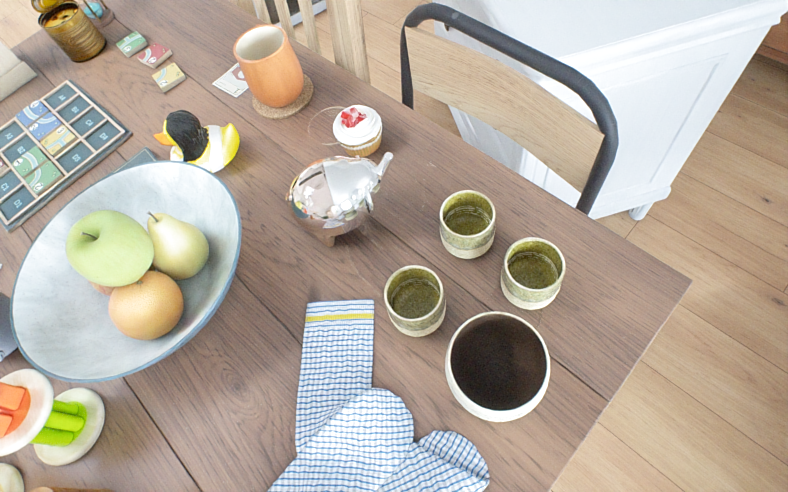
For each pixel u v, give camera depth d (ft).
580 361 1.545
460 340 1.462
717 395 3.606
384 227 1.909
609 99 2.804
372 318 1.706
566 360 1.552
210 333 1.778
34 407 1.423
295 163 2.135
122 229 1.505
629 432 3.567
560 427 1.456
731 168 4.561
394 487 1.419
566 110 1.865
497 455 1.442
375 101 2.259
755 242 4.162
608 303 1.626
